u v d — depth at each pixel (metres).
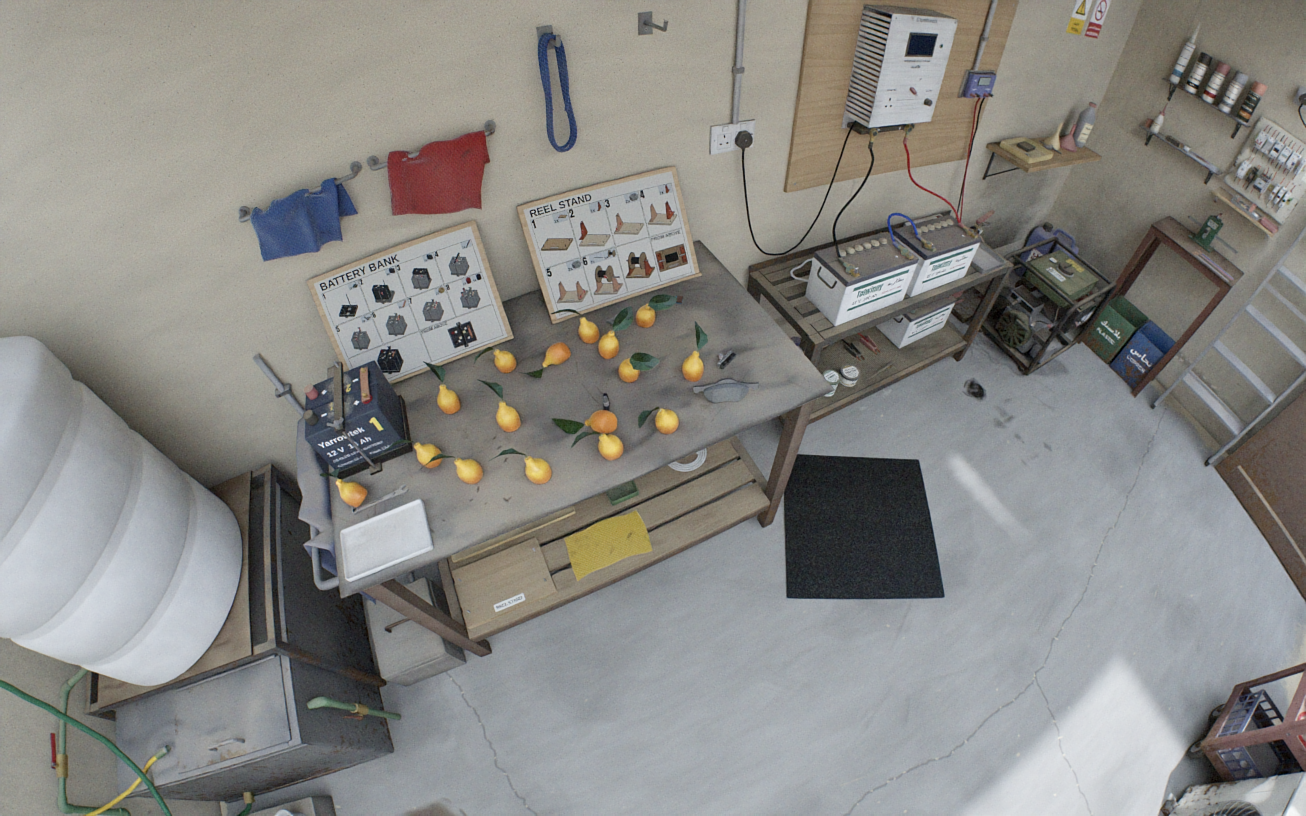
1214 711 1.219
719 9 1.045
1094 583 1.632
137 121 0.593
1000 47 1.472
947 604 1.627
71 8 0.391
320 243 0.948
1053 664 1.454
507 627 1.413
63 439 0.582
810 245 1.856
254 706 0.915
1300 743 0.742
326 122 0.826
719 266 1.479
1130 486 1.903
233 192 0.804
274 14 0.628
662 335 1.293
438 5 0.778
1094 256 2.467
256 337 1.051
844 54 1.266
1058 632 1.526
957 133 1.727
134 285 0.778
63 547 0.551
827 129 1.453
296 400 1.242
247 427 1.201
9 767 0.452
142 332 0.851
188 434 1.095
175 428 1.058
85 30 0.431
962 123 1.696
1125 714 1.301
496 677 1.467
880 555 1.747
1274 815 0.658
